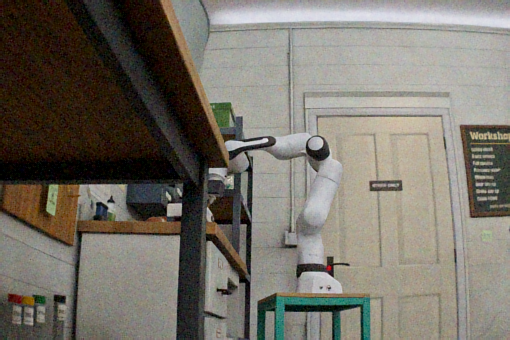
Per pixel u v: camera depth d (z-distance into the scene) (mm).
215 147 904
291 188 3289
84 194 1721
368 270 3083
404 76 3525
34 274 1327
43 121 801
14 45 582
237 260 2096
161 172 953
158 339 1503
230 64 3671
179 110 768
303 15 3843
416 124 3391
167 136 722
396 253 3103
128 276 1581
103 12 471
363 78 3544
